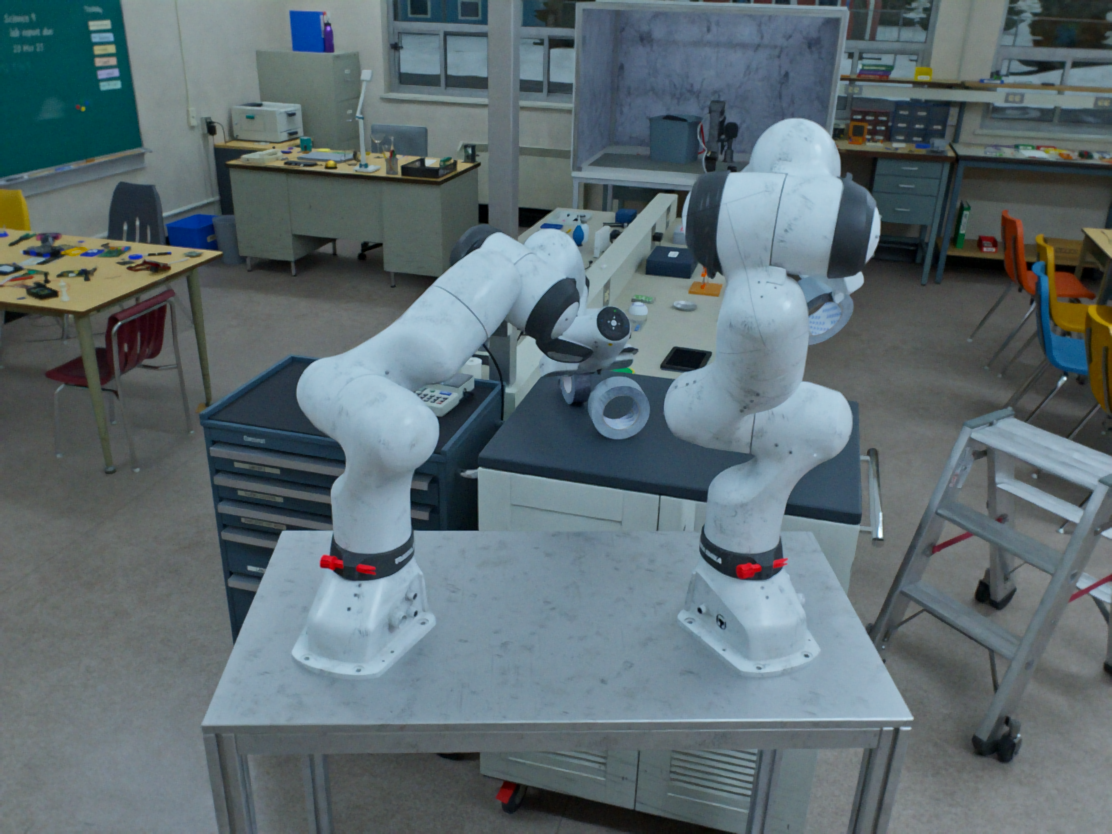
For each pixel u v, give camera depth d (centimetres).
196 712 265.9
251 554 236.8
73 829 228.8
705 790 212.5
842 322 171.1
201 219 699.2
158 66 646.3
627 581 154.6
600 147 652.6
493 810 237.3
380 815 235.0
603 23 613.1
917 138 675.5
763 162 112.1
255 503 230.7
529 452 194.7
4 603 308.9
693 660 137.0
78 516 359.0
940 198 647.1
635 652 138.3
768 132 112.3
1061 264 702.9
